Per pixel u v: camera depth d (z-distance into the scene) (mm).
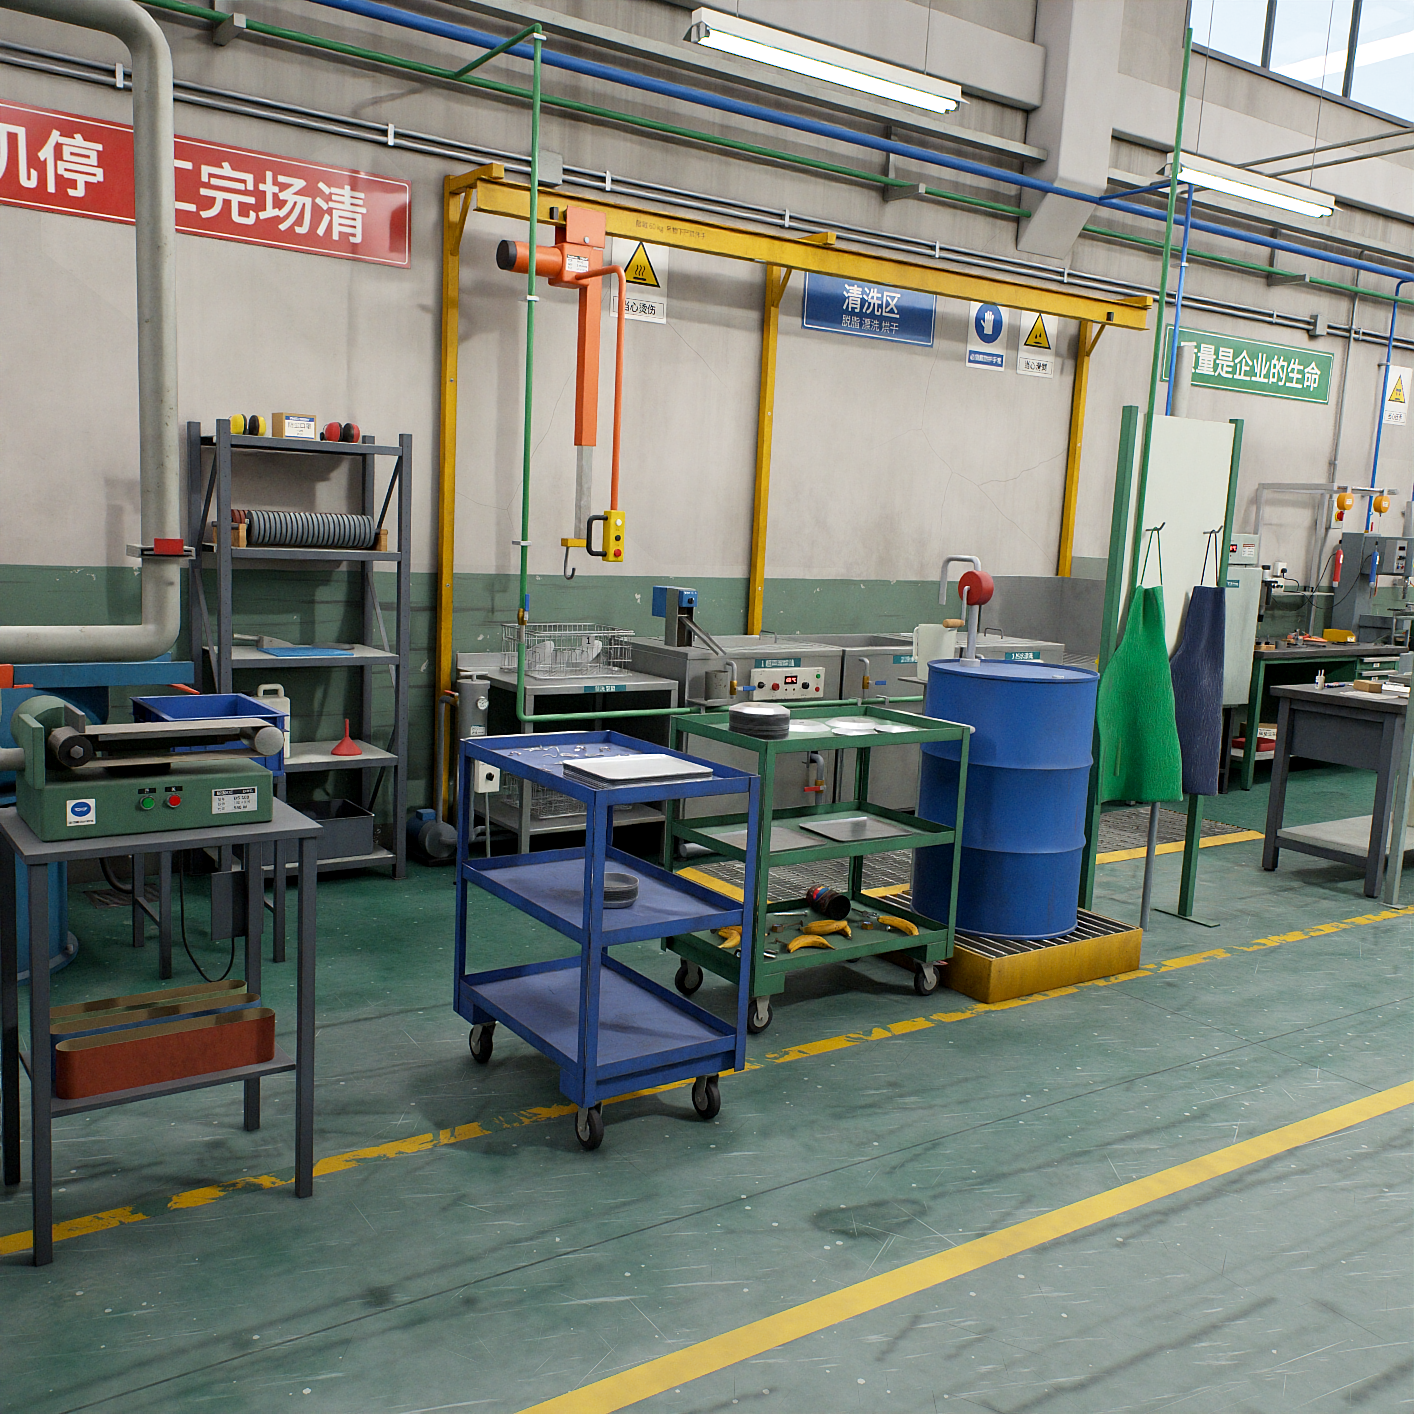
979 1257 2852
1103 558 7841
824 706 6165
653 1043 3382
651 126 6013
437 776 5678
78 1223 2826
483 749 3490
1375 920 5563
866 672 6279
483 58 5266
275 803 3043
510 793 5824
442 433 5718
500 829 5695
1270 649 8231
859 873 4720
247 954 3198
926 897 4698
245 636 5288
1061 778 4500
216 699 4605
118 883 5035
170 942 4222
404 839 5444
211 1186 2994
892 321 7072
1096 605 7781
